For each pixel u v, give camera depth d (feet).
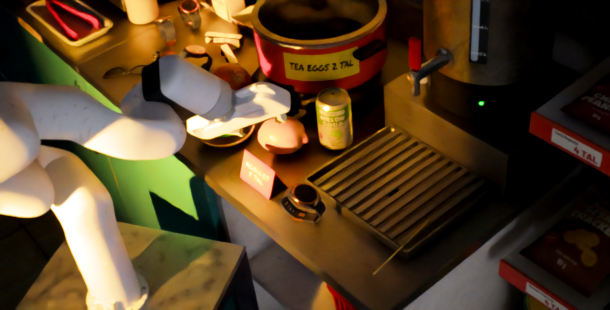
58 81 6.900
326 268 4.120
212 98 4.186
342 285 4.020
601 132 3.578
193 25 6.178
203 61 5.807
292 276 5.514
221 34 5.889
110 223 4.366
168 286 4.919
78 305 4.847
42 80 7.395
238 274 5.103
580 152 3.585
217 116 4.292
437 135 4.608
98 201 4.195
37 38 6.515
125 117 3.797
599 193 4.638
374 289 3.980
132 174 6.389
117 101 5.520
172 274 4.996
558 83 4.671
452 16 4.036
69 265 5.128
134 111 4.052
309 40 4.732
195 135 4.629
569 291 4.083
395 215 4.364
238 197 4.611
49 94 3.661
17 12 6.758
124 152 3.863
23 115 3.449
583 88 3.856
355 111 5.163
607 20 4.320
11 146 3.366
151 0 6.235
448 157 4.621
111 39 6.200
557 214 4.537
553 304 4.089
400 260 4.118
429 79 4.460
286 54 4.804
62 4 6.584
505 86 4.204
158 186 5.958
